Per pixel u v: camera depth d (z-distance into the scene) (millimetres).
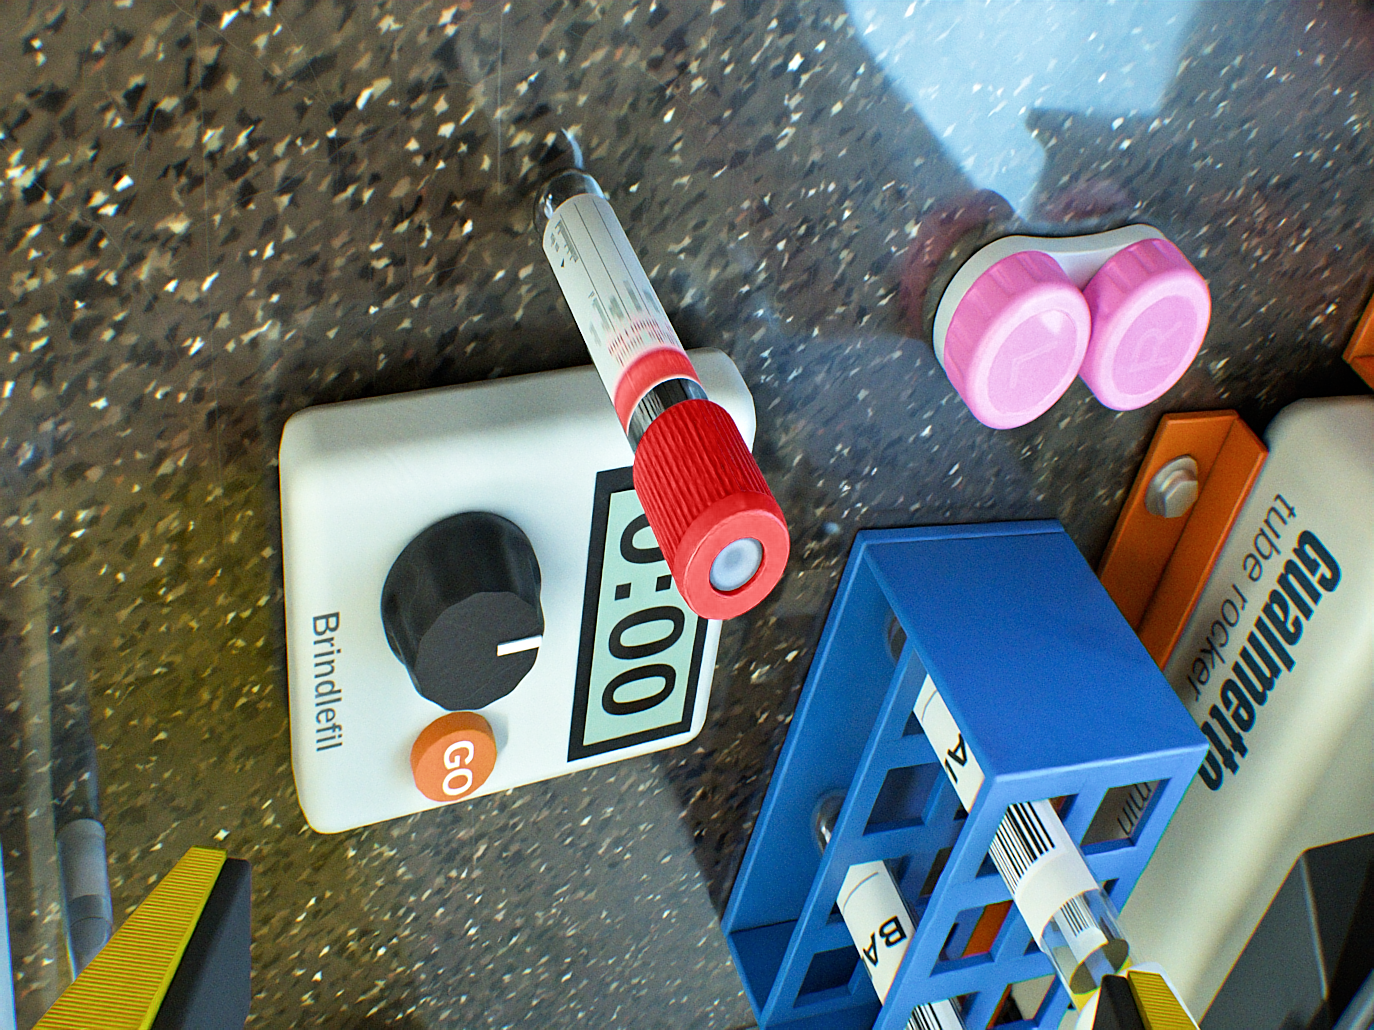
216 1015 106
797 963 363
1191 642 375
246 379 247
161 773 288
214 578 267
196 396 245
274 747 296
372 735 272
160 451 249
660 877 373
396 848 327
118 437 244
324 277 243
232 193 228
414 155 237
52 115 211
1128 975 114
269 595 274
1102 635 328
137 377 239
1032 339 292
